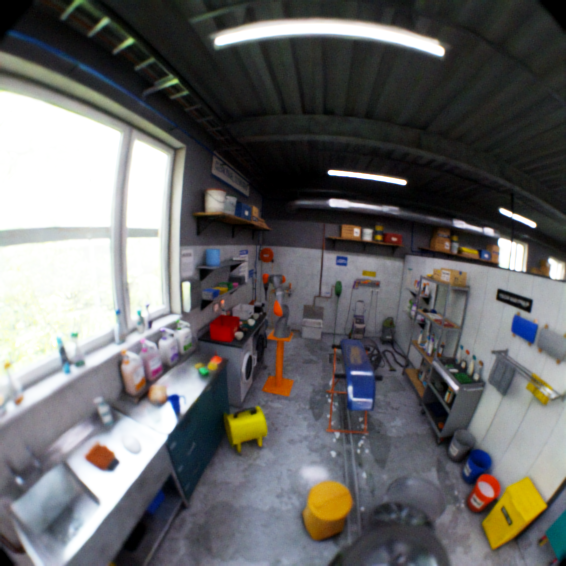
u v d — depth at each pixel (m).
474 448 1.645
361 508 1.403
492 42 0.483
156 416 1.297
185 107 1.587
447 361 2.419
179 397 1.434
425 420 2.457
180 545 0.936
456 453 1.648
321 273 5.442
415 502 0.975
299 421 2.623
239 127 2.602
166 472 1.090
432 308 3.485
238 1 0.726
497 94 0.919
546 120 0.711
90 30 0.366
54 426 0.692
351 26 0.713
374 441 2.233
